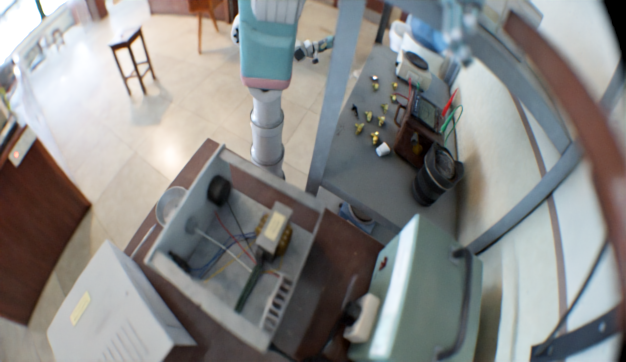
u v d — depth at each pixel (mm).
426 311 232
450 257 261
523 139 254
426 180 438
